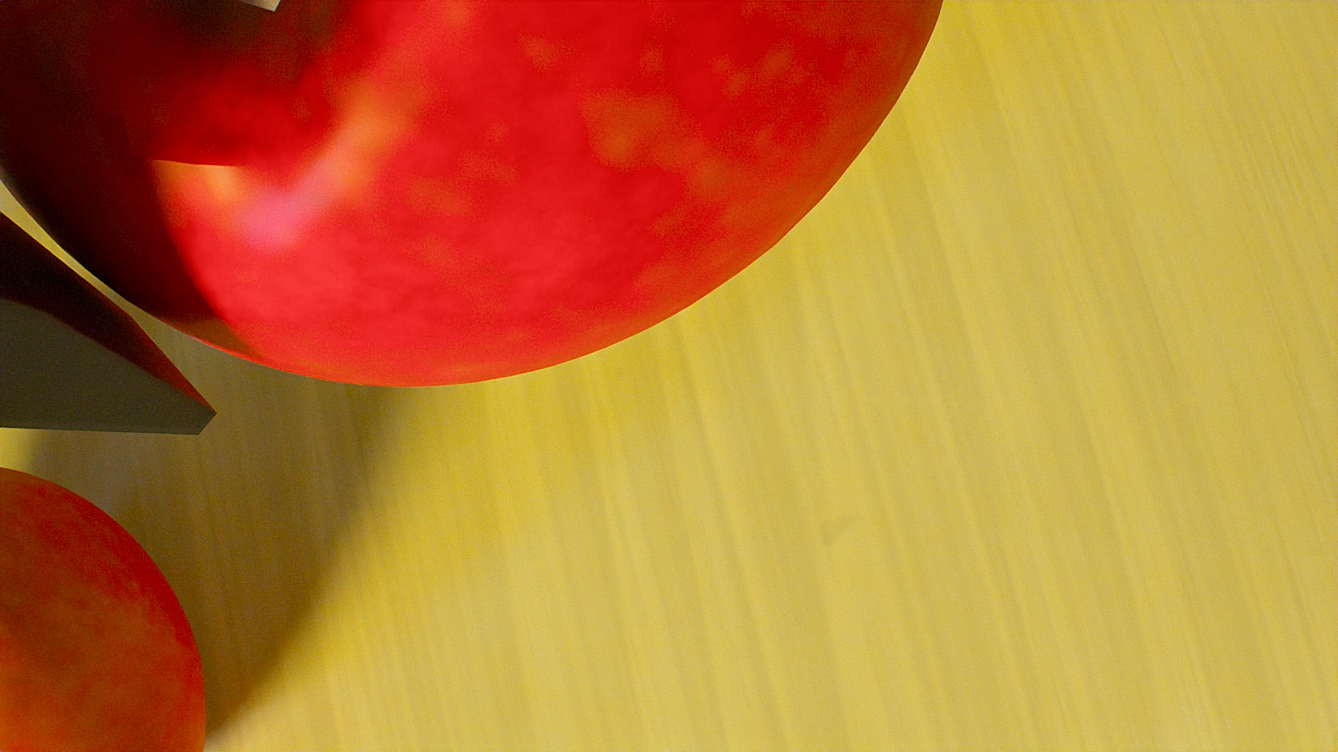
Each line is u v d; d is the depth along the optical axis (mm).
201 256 71
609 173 69
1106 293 206
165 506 224
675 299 82
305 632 216
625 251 74
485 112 65
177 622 190
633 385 215
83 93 66
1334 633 192
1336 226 202
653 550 210
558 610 210
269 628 217
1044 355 206
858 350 211
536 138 66
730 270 83
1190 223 206
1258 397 200
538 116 66
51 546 177
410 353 77
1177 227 206
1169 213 207
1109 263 207
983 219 211
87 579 177
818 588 205
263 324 75
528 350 80
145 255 73
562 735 207
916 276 211
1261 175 206
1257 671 193
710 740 203
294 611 217
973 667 199
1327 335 200
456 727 209
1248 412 200
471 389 219
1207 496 198
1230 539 197
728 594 207
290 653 216
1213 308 203
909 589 203
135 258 73
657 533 210
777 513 208
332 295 72
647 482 212
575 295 75
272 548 219
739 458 210
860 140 83
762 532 208
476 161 66
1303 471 197
